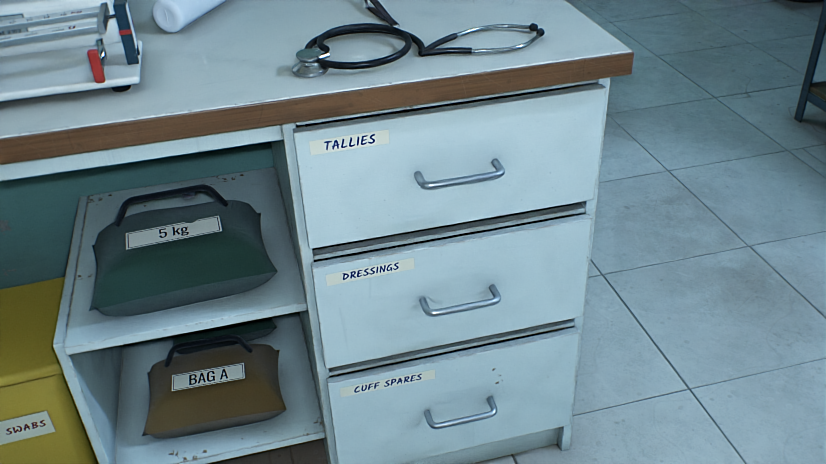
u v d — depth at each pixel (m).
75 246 1.323
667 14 3.458
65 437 1.317
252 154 1.582
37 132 0.893
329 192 1.048
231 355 1.362
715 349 1.713
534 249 1.191
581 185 1.148
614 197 2.236
